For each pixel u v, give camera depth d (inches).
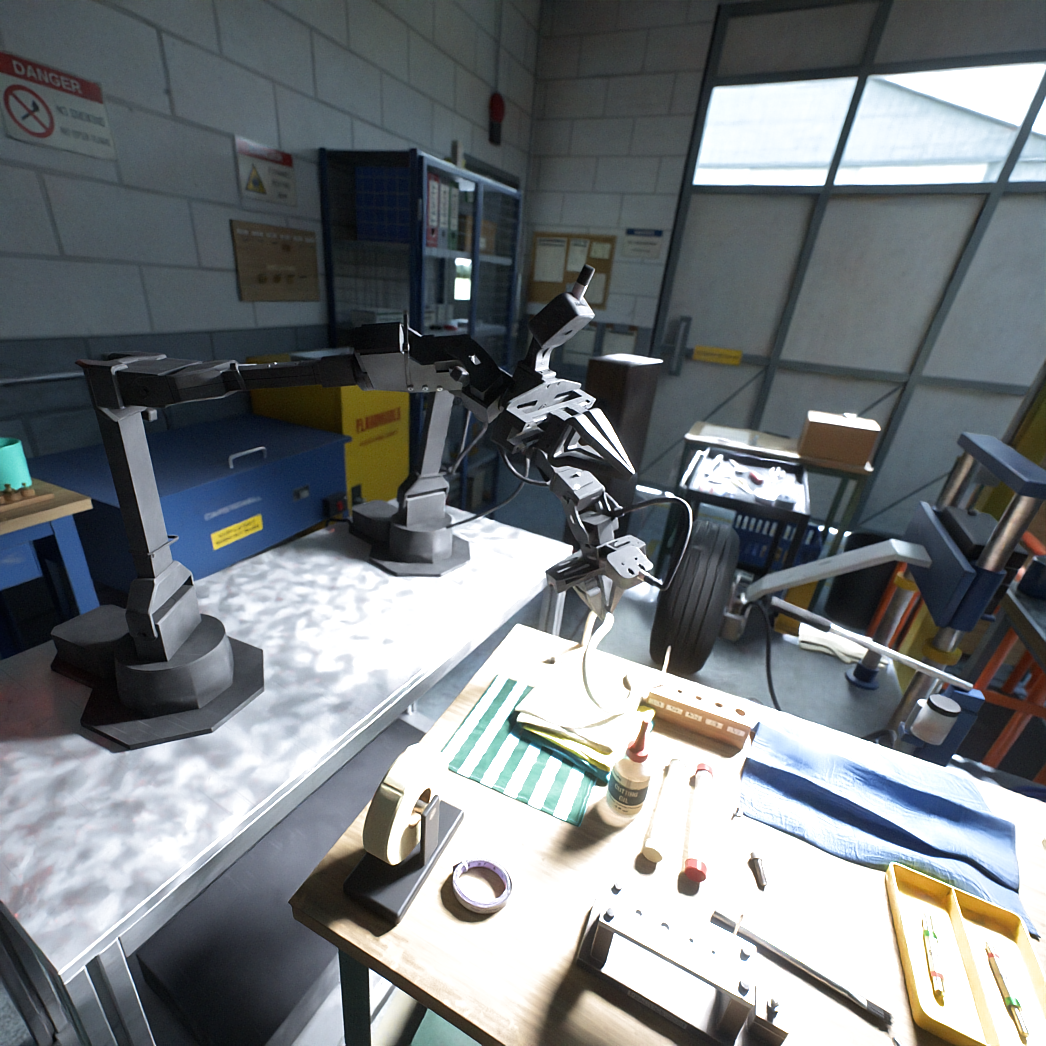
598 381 94.31
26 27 51.95
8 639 61.19
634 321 147.67
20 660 30.37
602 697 31.43
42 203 55.68
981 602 42.19
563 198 144.00
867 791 27.84
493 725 29.99
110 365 20.41
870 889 23.44
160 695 26.50
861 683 61.40
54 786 23.66
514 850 23.61
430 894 21.71
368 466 84.86
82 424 63.58
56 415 61.08
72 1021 20.16
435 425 38.65
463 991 18.96
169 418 72.71
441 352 21.42
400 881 21.47
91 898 19.84
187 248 69.15
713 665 62.99
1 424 57.05
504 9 116.53
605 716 30.06
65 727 26.47
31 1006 36.73
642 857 23.79
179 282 69.33
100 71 57.44
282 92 75.67
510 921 21.05
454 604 38.68
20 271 55.41
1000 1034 19.31
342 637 34.30
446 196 87.67
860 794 27.73
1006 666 97.38
